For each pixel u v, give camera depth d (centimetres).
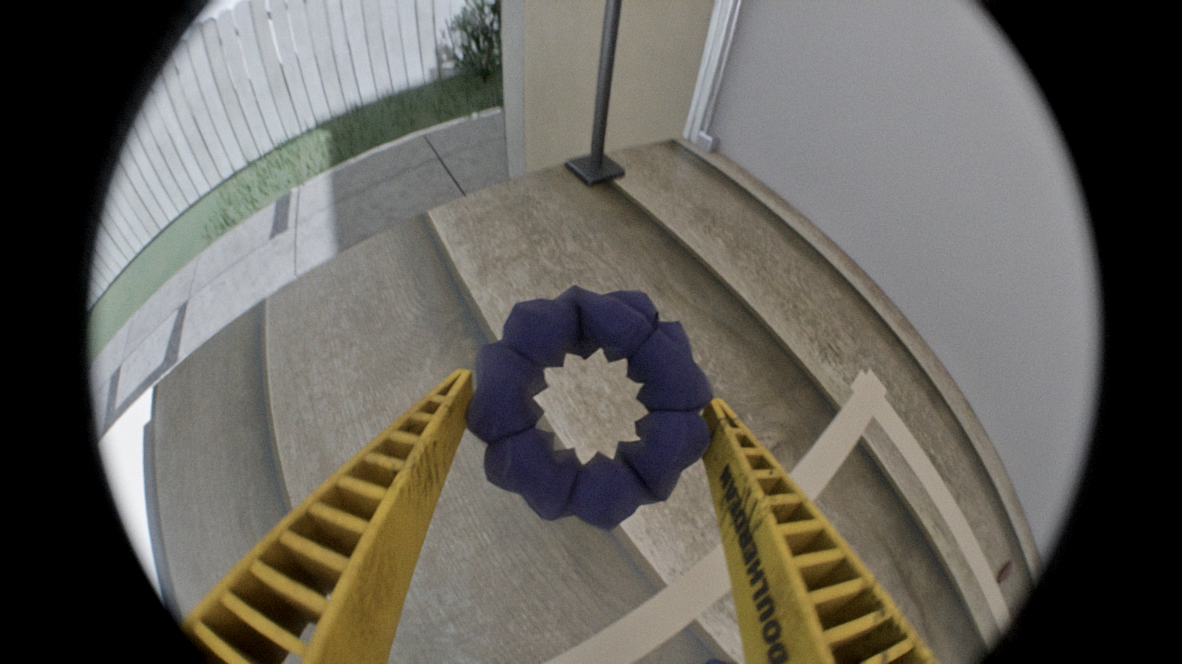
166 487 15.3
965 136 19.5
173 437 18.7
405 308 31.4
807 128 38.4
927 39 16.5
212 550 14.5
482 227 38.2
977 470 24.9
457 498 22.9
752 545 6.0
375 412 25.6
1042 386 18.2
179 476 16.8
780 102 39.5
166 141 96.7
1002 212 19.1
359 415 25.2
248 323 28.3
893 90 24.6
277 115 172.3
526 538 22.0
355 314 30.5
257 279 118.3
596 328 9.6
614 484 8.2
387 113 203.4
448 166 168.0
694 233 40.5
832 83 31.2
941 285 30.8
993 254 22.2
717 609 19.6
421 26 198.5
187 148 119.9
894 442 27.4
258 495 19.3
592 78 78.4
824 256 41.8
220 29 76.0
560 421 27.1
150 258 121.3
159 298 103.7
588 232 38.8
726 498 7.7
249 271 120.6
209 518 16.1
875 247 38.2
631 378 10.1
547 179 44.2
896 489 24.5
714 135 52.3
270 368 26.0
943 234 28.0
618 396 28.6
